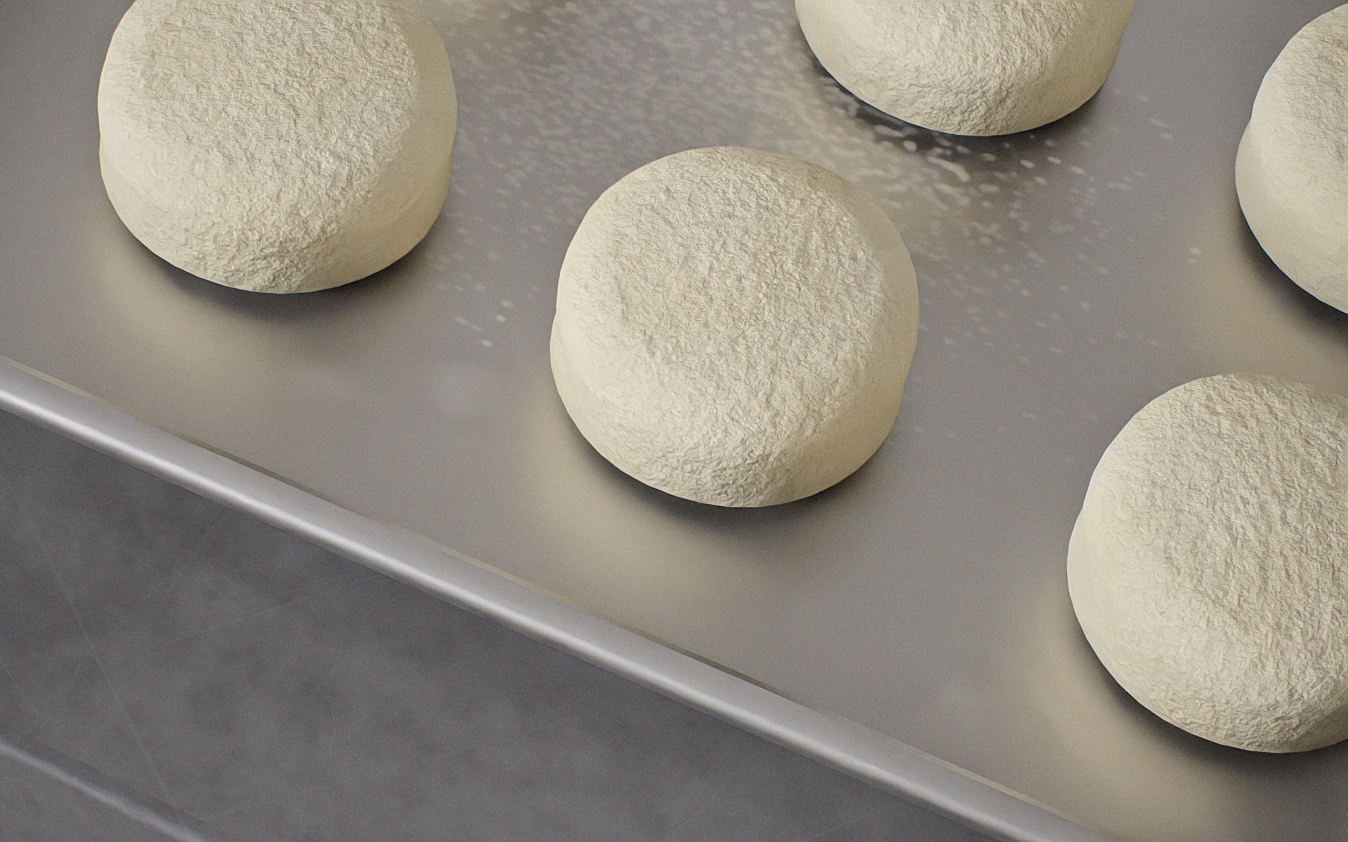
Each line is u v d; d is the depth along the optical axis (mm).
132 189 599
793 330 583
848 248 594
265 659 572
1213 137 654
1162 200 644
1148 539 568
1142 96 657
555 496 594
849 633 585
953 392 615
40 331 602
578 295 585
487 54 646
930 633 587
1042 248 635
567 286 588
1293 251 626
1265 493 574
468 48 647
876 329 586
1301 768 579
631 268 586
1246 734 571
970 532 599
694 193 597
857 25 631
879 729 575
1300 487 575
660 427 577
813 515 597
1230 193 646
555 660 578
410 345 608
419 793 561
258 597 579
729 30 656
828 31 641
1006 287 629
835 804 568
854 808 568
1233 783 576
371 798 560
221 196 589
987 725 578
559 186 631
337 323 609
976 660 585
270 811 557
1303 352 628
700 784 568
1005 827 551
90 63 635
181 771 559
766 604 586
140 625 573
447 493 592
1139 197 644
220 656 572
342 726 567
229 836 554
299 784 560
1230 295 633
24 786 564
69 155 623
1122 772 575
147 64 600
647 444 583
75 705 564
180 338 604
